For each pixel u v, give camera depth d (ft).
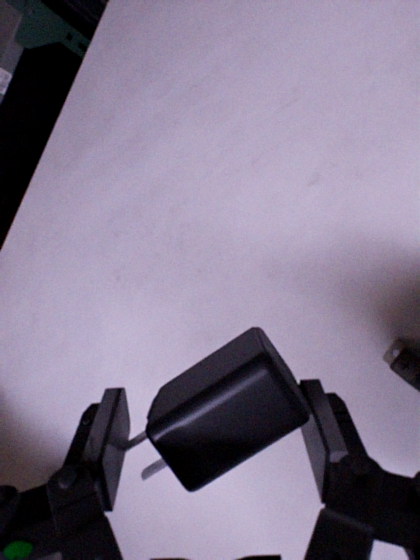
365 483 0.372
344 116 1.299
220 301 1.433
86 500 0.373
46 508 0.386
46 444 1.840
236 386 0.439
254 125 1.516
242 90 1.591
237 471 1.253
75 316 1.919
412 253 1.088
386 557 0.974
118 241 1.848
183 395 0.481
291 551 1.107
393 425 1.027
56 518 0.358
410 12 1.242
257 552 1.162
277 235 1.352
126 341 1.674
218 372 0.477
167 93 1.870
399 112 1.194
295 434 1.171
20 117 4.106
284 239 1.333
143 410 1.537
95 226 1.980
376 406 1.059
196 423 0.444
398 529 0.374
